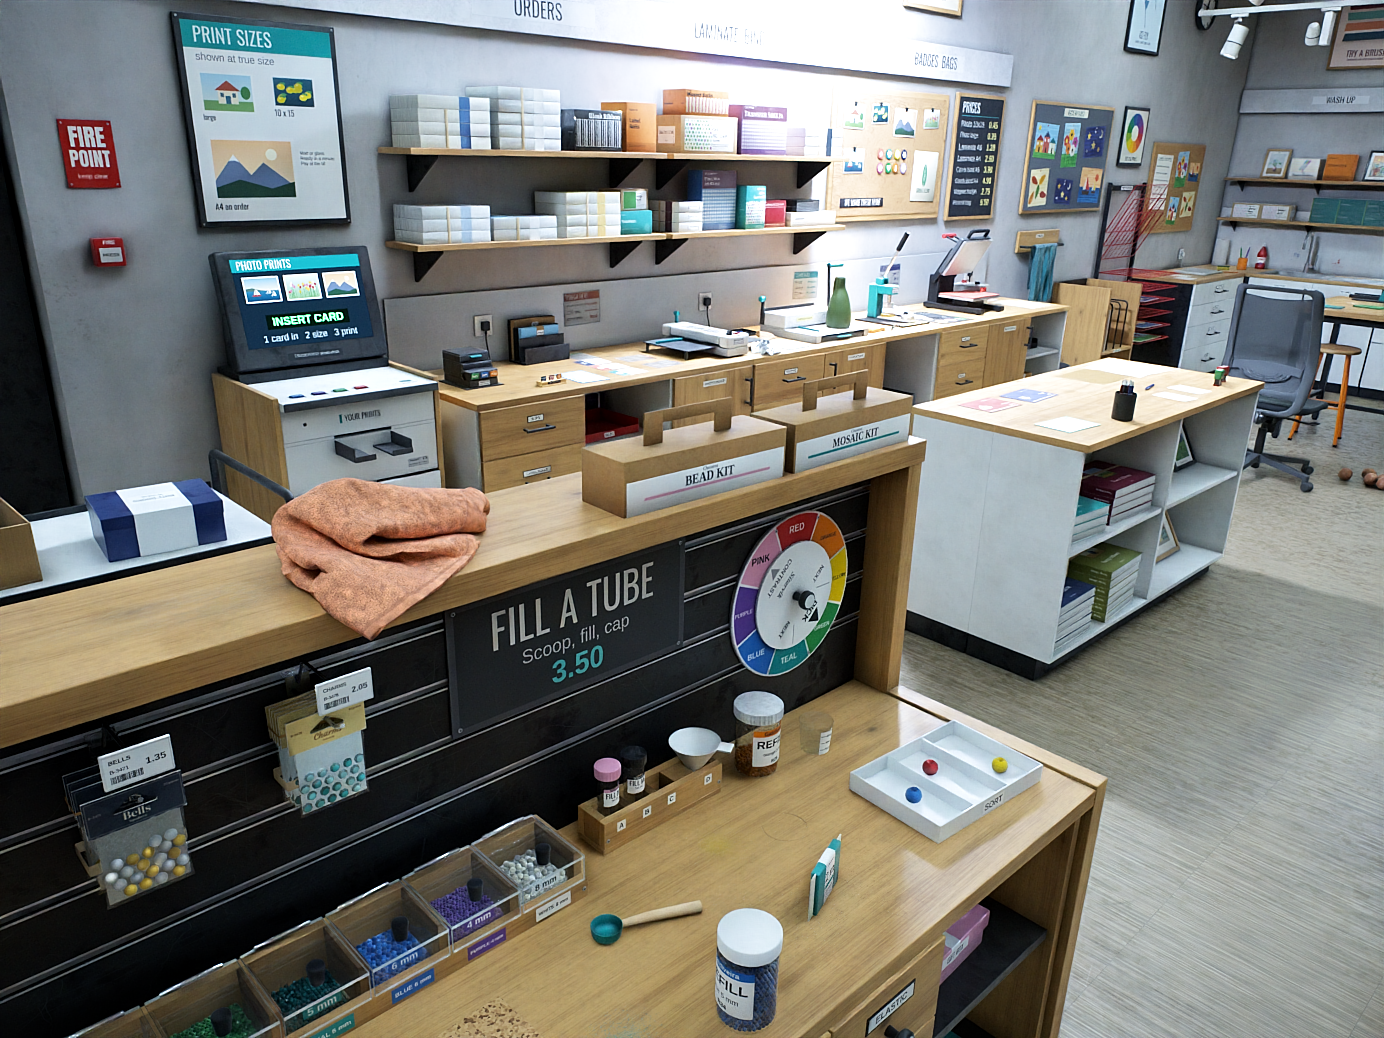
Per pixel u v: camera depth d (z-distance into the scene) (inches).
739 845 53.23
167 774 35.49
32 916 36.57
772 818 55.45
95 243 128.34
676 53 184.44
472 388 154.34
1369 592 180.21
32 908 36.87
